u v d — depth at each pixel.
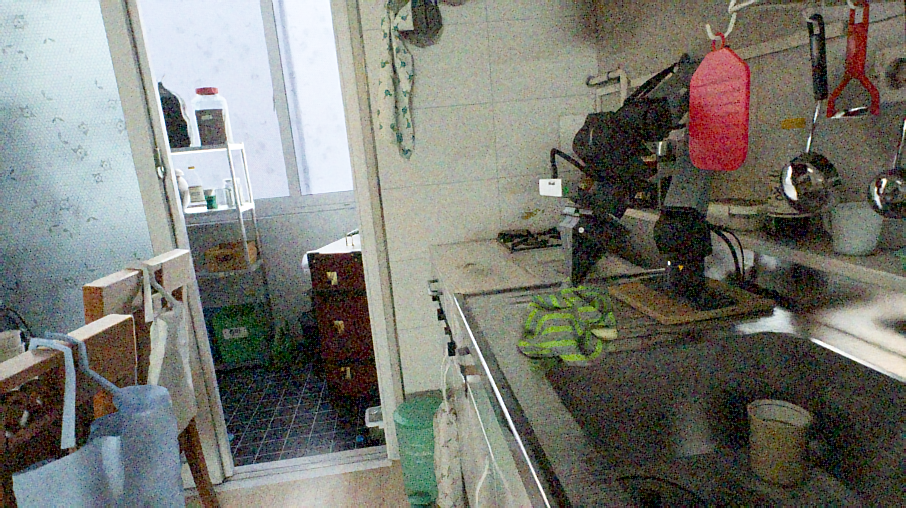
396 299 1.840
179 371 1.347
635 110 0.788
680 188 0.913
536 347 0.784
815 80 0.670
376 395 2.398
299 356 3.128
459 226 1.813
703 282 0.927
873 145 0.793
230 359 3.009
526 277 1.291
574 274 0.794
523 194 1.817
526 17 1.697
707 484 0.750
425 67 1.691
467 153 1.765
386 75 1.616
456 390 1.485
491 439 0.868
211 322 2.991
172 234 1.760
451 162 1.764
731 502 0.689
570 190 0.730
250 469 2.021
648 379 0.779
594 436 0.786
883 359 0.671
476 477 1.191
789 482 0.730
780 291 0.882
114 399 0.826
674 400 0.791
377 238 1.795
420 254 1.817
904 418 0.622
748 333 0.789
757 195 1.058
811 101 0.899
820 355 0.740
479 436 1.037
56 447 0.740
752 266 0.945
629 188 0.750
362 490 1.842
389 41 1.616
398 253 1.807
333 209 3.242
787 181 0.693
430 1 1.611
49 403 0.731
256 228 3.125
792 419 0.763
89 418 0.799
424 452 1.702
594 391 0.772
